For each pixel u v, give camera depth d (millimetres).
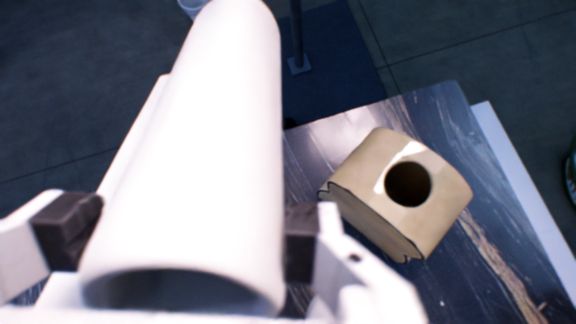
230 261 69
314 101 1345
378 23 1437
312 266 82
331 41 1419
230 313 90
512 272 398
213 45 137
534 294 390
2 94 1509
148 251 64
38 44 1573
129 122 1409
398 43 1400
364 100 1327
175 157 83
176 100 107
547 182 1185
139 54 1505
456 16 1412
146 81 1460
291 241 78
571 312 381
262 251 78
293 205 88
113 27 1562
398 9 1448
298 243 78
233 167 87
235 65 126
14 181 1378
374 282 62
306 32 1443
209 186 78
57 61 1535
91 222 92
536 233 411
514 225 413
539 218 416
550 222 413
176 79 123
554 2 1388
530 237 408
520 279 396
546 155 1212
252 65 135
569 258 400
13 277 78
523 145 1230
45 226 78
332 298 75
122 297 94
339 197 346
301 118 1329
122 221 70
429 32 1402
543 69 1308
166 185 76
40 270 83
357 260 67
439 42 1384
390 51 1393
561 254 402
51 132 1429
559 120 1244
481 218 419
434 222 280
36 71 1529
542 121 1249
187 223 69
